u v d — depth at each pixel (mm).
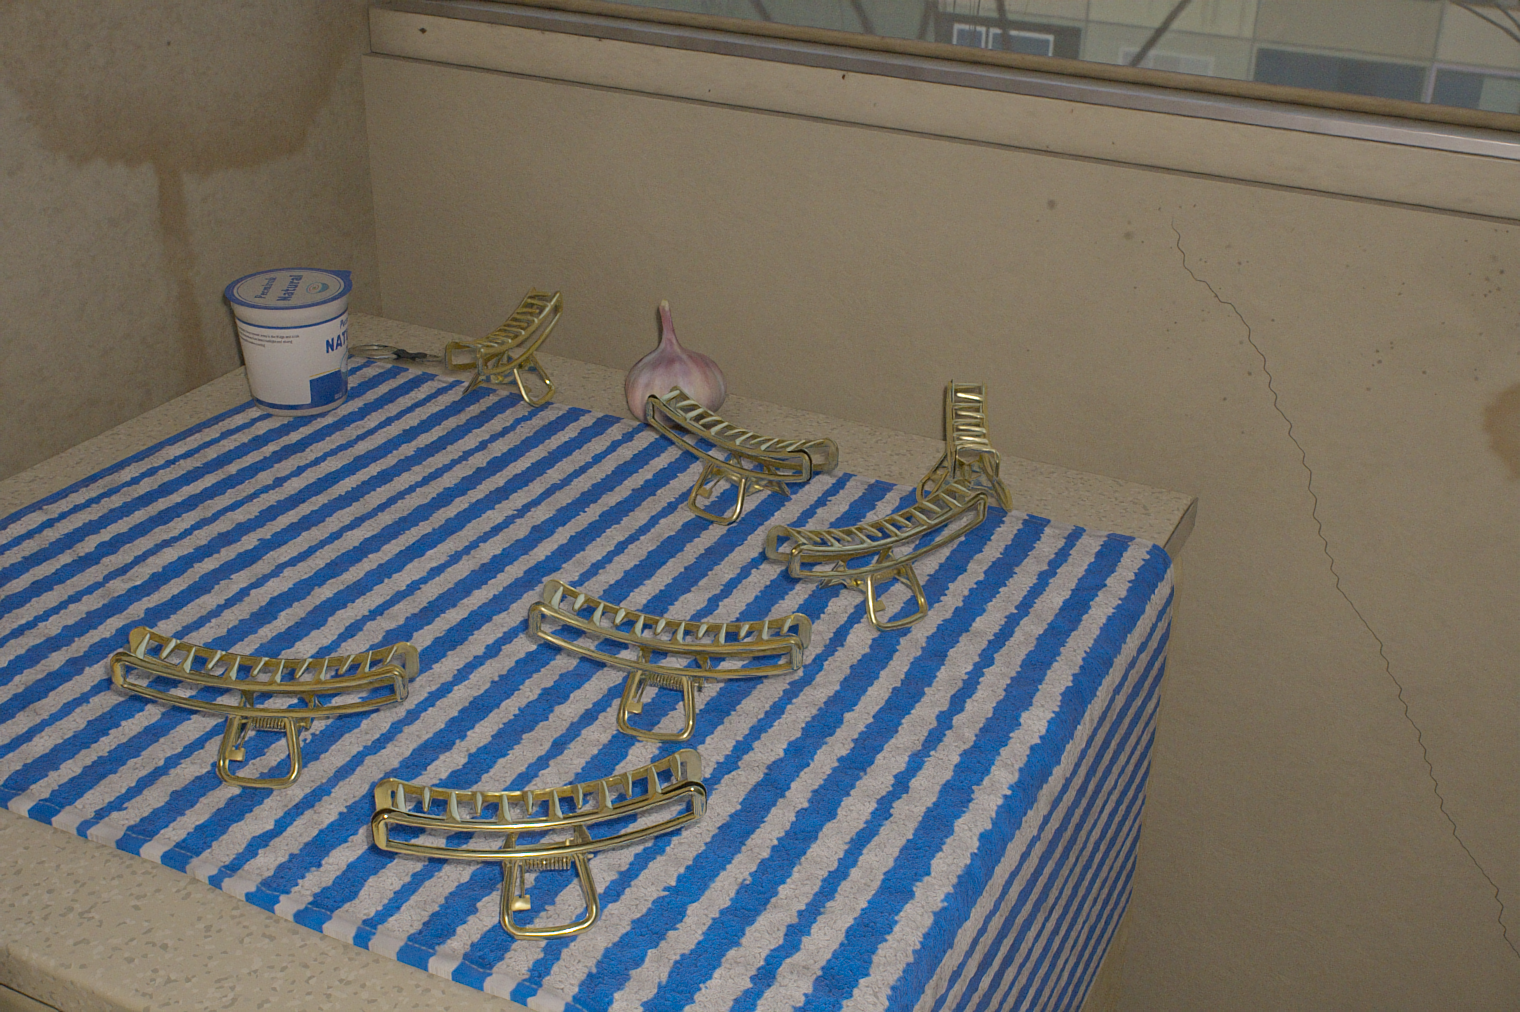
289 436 934
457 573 803
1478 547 917
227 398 990
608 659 686
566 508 865
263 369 942
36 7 882
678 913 595
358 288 1169
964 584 808
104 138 941
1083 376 980
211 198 1024
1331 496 942
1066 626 773
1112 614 785
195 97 995
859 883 611
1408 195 869
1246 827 1052
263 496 869
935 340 1013
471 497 874
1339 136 873
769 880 612
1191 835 1072
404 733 686
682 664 739
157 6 954
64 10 898
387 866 614
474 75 1084
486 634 755
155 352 1011
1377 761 994
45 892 602
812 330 1048
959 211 973
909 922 593
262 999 558
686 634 761
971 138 961
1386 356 898
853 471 923
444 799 648
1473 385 884
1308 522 954
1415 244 869
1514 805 967
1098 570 820
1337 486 939
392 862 616
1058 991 802
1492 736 957
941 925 599
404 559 814
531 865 590
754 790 660
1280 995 1091
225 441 926
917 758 681
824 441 828
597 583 798
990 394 1011
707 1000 557
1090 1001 947
